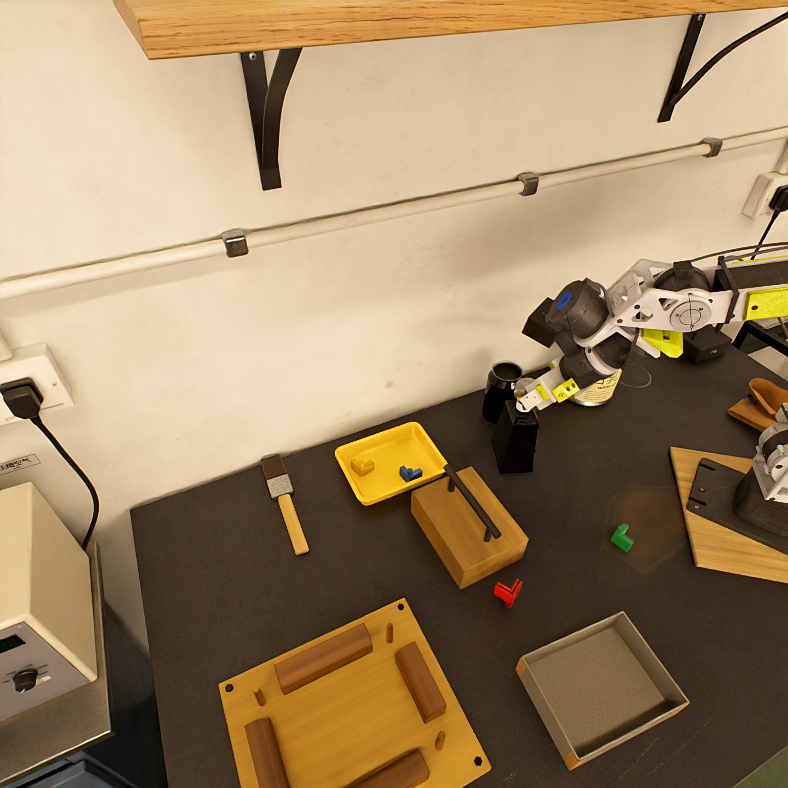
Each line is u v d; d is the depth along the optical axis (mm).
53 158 537
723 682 687
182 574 790
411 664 659
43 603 609
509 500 893
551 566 805
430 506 815
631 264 1070
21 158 525
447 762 611
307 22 351
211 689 676
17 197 544
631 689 678
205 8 341
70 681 672
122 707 882
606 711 660
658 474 936
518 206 845
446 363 1010
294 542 818
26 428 711
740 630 736
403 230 777
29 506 665
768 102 948
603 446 983
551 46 698
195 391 795
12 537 631
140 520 858
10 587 586
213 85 558
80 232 590
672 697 654
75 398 715
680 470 930
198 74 546
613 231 983
